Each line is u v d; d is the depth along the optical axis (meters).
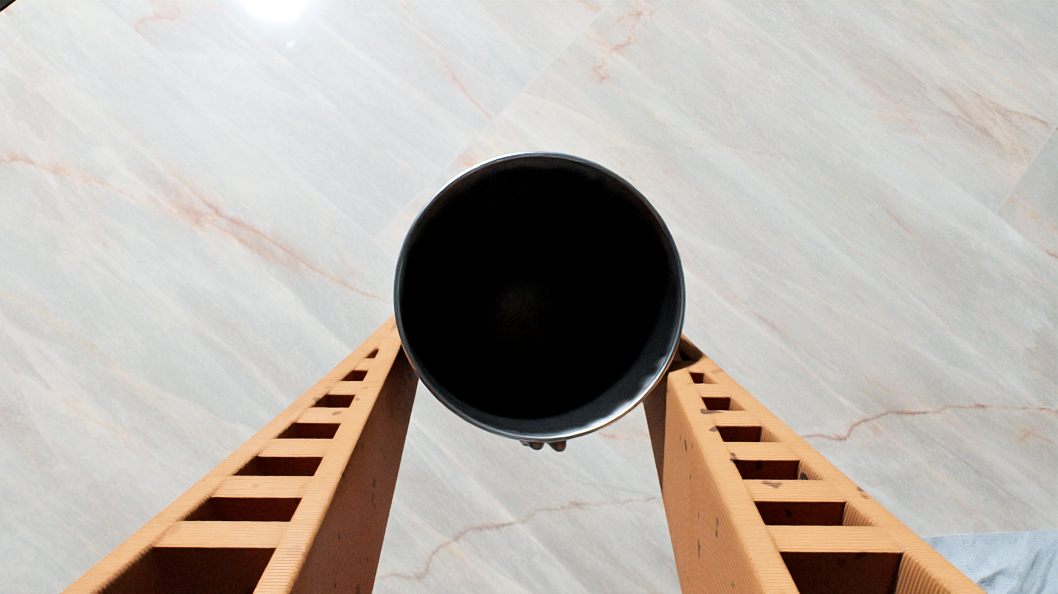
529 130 0.454
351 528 0.081
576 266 0.139
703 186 0.456
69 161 0.419
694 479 0.085
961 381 0.441
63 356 0.392
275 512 0.074
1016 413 0.439
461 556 0.387
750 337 0.434
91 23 0.442
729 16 0.490
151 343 0.398
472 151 0.446
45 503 0.373
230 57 0.446
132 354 0.396
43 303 0.398
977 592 0.060
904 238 0.461
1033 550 0.418
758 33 0.489
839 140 0.475
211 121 0.434
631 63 0.473
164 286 0.407
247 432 0.392
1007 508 0.424
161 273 0.409
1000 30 0.510
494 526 0.392
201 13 0.452
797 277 0.447
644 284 0.119
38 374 0.389
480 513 0.393
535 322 0.148
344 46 0.456
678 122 0.466
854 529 0.068
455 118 0.451
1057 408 0.443
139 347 0.397
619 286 0.130
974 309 0.454
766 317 0.439
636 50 0.476
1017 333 0.453
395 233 0.428
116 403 0.389
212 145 0.431
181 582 0.068
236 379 0.398
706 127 0.467
